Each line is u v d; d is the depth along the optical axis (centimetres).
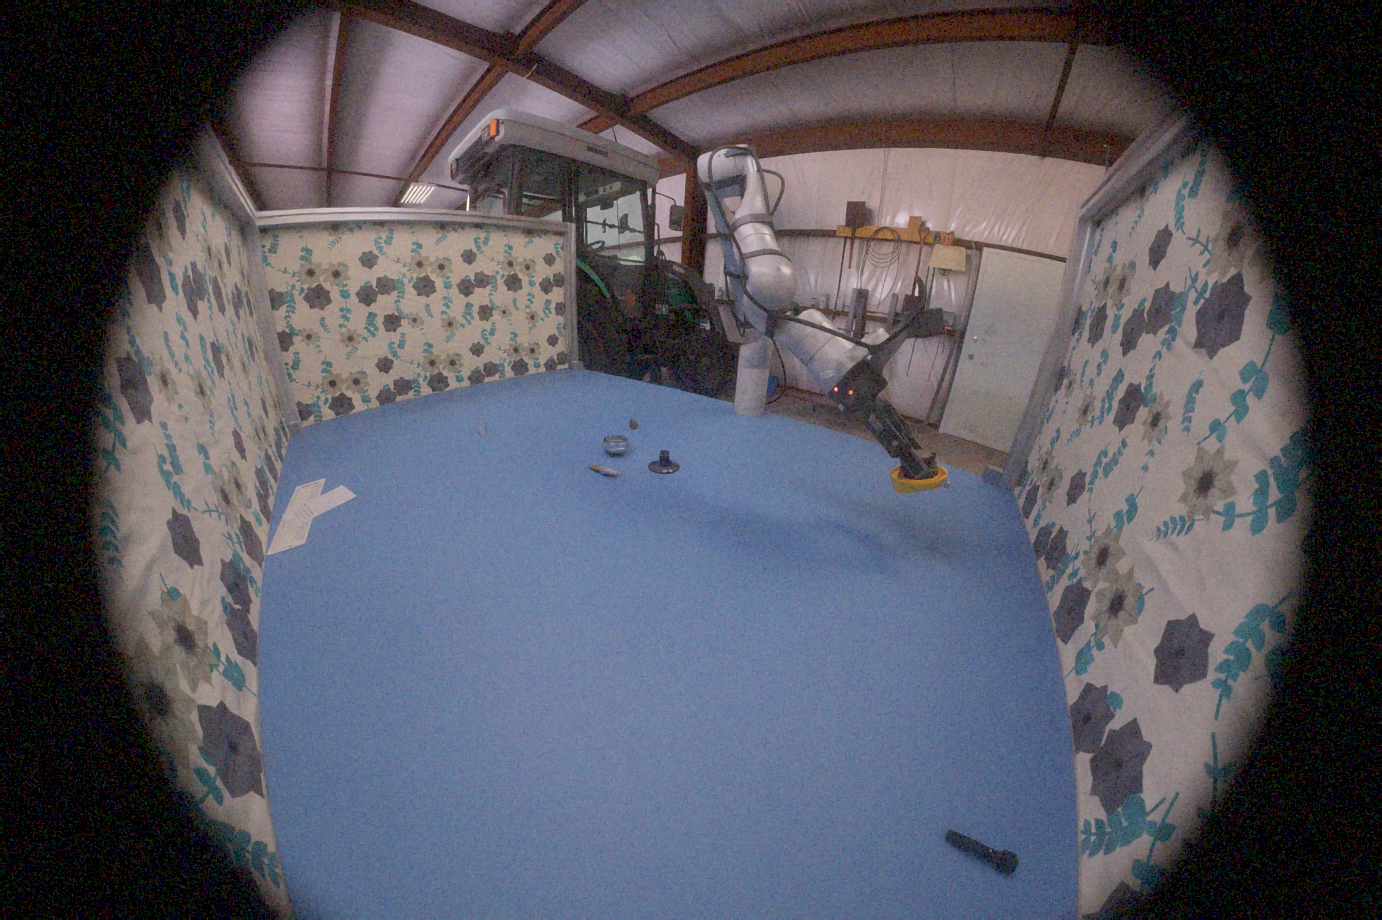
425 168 398.7
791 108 290.7
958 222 296.8
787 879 15.1
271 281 58.0
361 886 10.2
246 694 16.1
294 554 34.2
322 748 16.6
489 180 185.0
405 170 423.6
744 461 72.3
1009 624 34.0
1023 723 22.9
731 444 80.4
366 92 206.1
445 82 229.4
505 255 114.9
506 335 128.6
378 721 20.3
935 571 43.3
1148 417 24.3
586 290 221.7
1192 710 10.1
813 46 190.4
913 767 21.2
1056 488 45.7
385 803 15.2
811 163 363.9
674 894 14.3
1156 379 23.4
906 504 60.1
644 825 18.0
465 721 22.5
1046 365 56.2
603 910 13.0
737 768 22.0
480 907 11.6
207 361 26.3
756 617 35.9
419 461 62.8
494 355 127.6
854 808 19.0
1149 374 24.8
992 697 25.9
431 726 21.3
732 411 105.3
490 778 19.0
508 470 61.9
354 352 85.5
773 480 65.3
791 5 152.3
